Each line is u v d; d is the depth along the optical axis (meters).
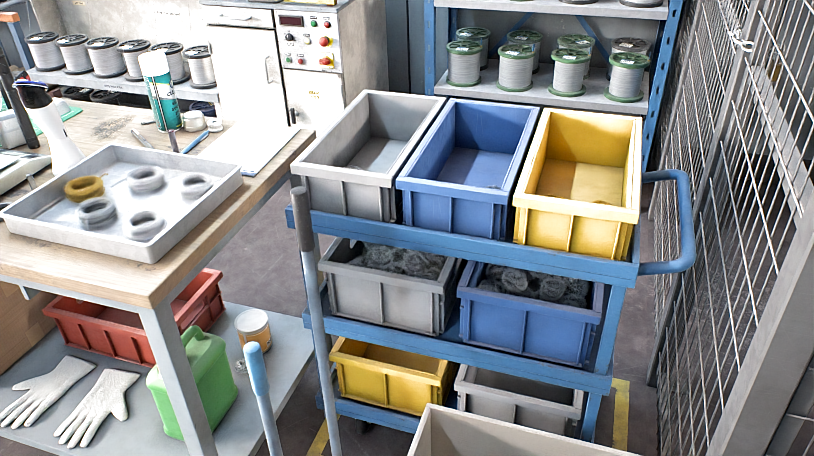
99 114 1.636
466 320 1.381
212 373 1.502
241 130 1.518
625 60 2.473
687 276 1.612
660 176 1.424
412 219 1.256
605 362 1.276
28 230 1.152
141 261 1.087
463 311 1.386
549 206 1.126
